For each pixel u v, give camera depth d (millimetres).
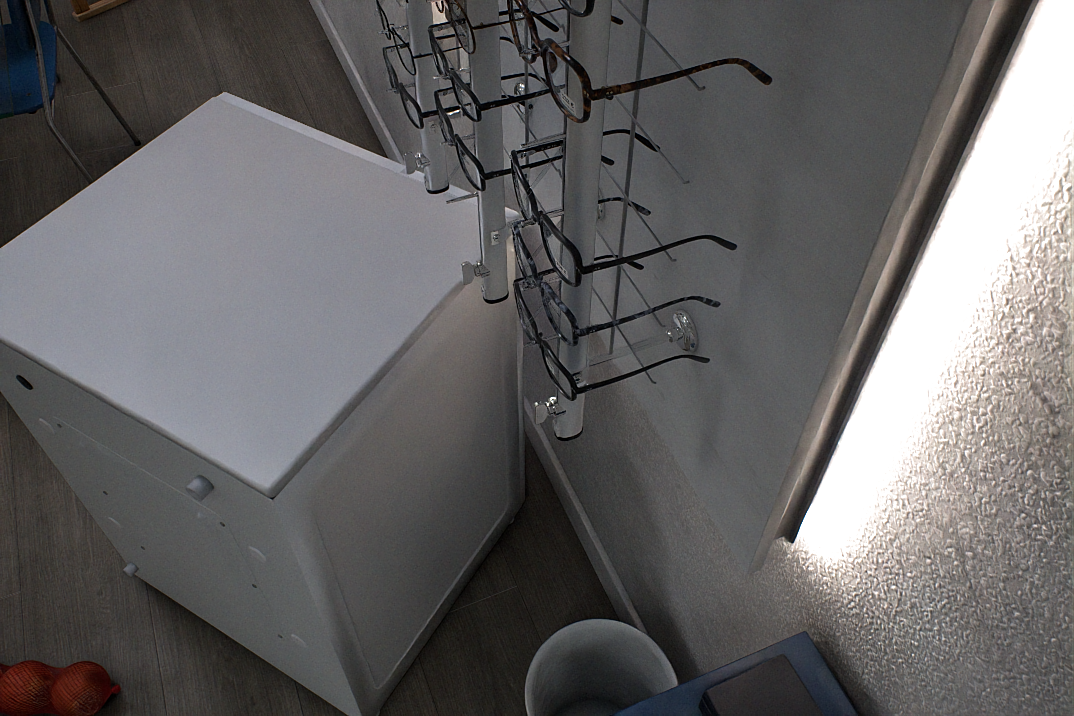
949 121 586
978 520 751
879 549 903
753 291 793
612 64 922
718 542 1286
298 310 1262
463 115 1089
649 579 1644
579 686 1715
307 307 1265
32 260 1323
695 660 1540
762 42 672
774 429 834
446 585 1799
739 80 715
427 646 1838
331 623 1387
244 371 1194
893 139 574
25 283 1294
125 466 1349
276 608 1458
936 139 563
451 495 1622
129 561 1848
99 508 1652
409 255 1329
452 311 1314
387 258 1326
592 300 1195
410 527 1516
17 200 2680
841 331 690
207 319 1251
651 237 960
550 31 1051
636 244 1003
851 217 636
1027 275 627
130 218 1379
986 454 718
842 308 678
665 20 796
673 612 1572
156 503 1368
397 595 1590
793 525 990
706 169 806
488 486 1778
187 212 1387
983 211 646
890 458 839
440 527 1639
